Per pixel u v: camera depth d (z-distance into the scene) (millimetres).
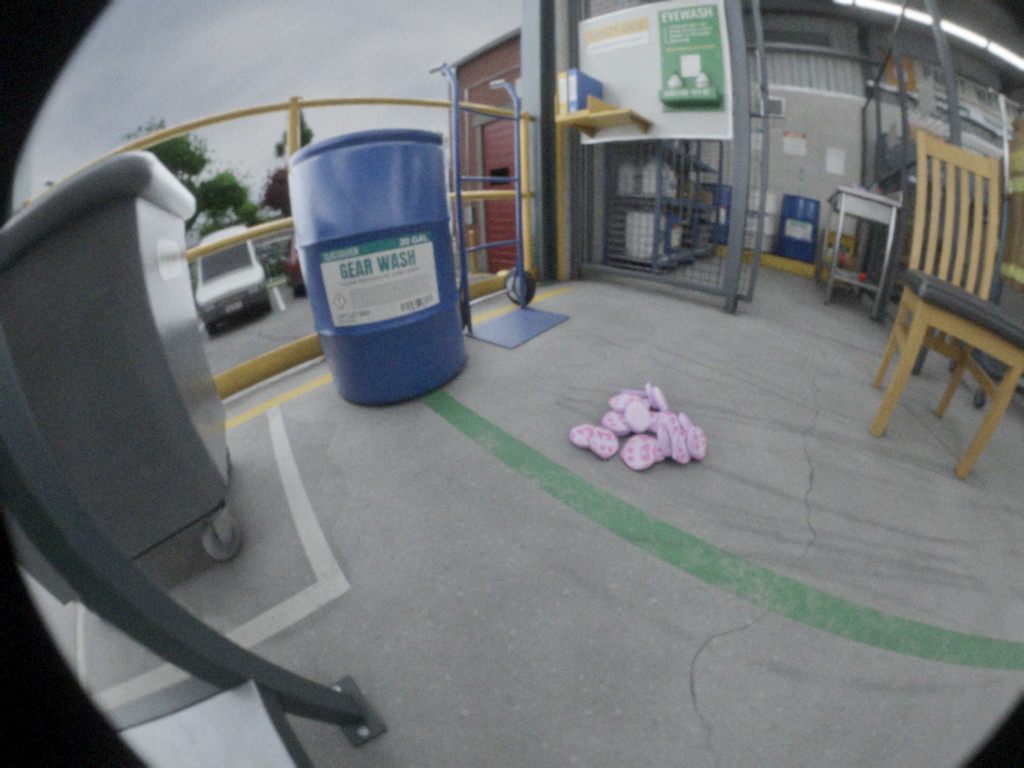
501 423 810
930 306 453
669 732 210
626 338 1278
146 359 206
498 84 1113
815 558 402
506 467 673
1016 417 473
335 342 760
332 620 327
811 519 479
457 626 362
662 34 1080
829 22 1517
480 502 586
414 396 889
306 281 714
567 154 1779
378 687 251
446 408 865
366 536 487
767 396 883
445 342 923
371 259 679
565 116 1409
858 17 1056
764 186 1236
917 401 766
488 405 880
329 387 955
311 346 1101
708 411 833
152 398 218
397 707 231
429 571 443
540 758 190
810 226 2684
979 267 866
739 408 837
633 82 1334
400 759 159
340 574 406
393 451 703
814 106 2303
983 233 761
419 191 698
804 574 381
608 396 914
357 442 722
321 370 1064
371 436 746
